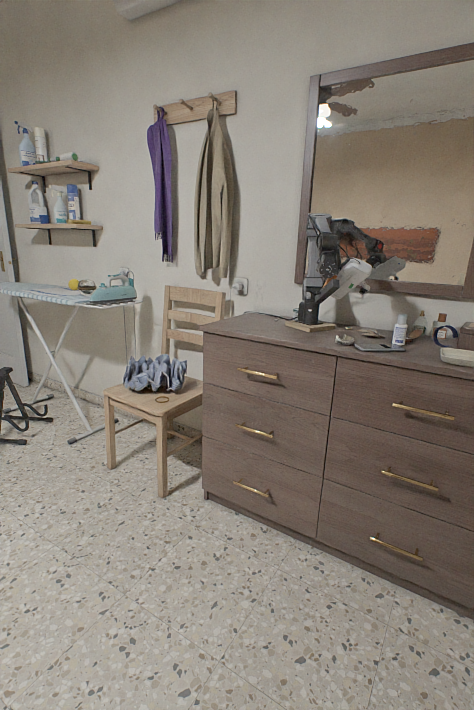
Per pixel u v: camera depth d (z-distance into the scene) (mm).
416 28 1311
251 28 1607
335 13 1430
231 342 1489
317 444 1388
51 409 2709
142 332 2391
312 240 1520
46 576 1371
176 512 1719
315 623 1233
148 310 2318
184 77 1826
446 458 1158
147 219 2155
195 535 1587
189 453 2203
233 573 1410
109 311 2513
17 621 1207
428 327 1508
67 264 2635
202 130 1840
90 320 2642
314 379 1334
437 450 1167
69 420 2554
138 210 2176
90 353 2729
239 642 1166
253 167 1745
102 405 2777
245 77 1668
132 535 1575
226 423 1600
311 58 1510
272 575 1407
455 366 1108
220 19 1668
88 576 1377
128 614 1242
